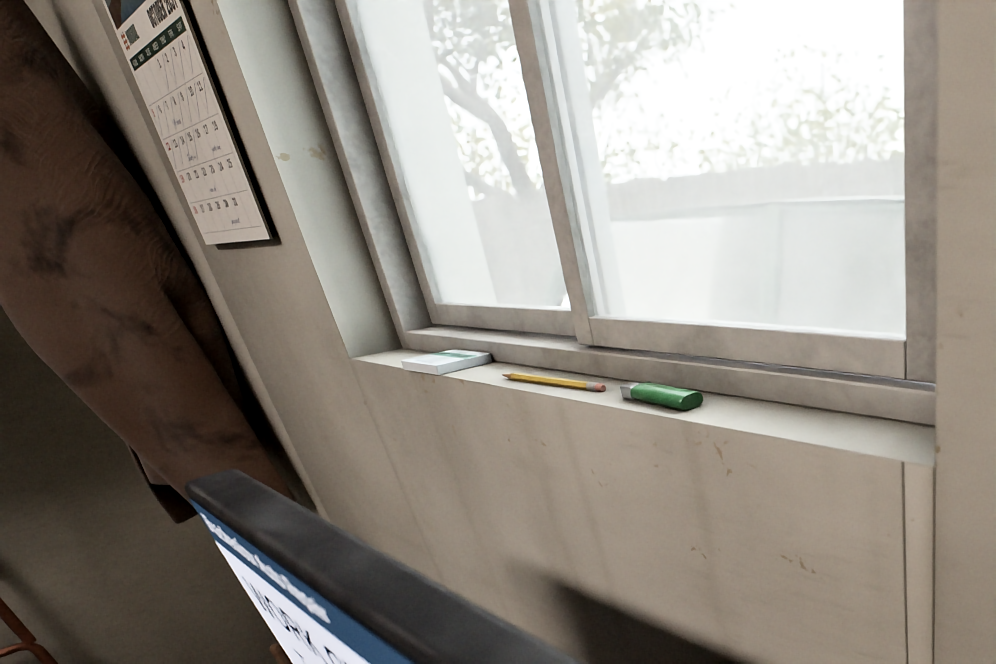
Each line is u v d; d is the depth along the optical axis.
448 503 0.640
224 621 1.152
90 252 0.681
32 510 0.885
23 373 0.855
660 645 0.534
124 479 0.985
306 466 0.873
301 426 0.804
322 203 0.571
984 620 0.345
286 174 0.539
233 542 0.318
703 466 0.401
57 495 0.910
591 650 0.613
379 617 0.220
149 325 0.731
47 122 0.630
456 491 0.616
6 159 0.619
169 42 0.521
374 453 0.695
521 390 0.473
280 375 0.763
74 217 0.663
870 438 0.358
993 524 0.315
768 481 0.378
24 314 0.679
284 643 0.386
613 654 0.590
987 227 0.254
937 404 0.301
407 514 0.723
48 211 0.652
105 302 0.705
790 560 0.399
